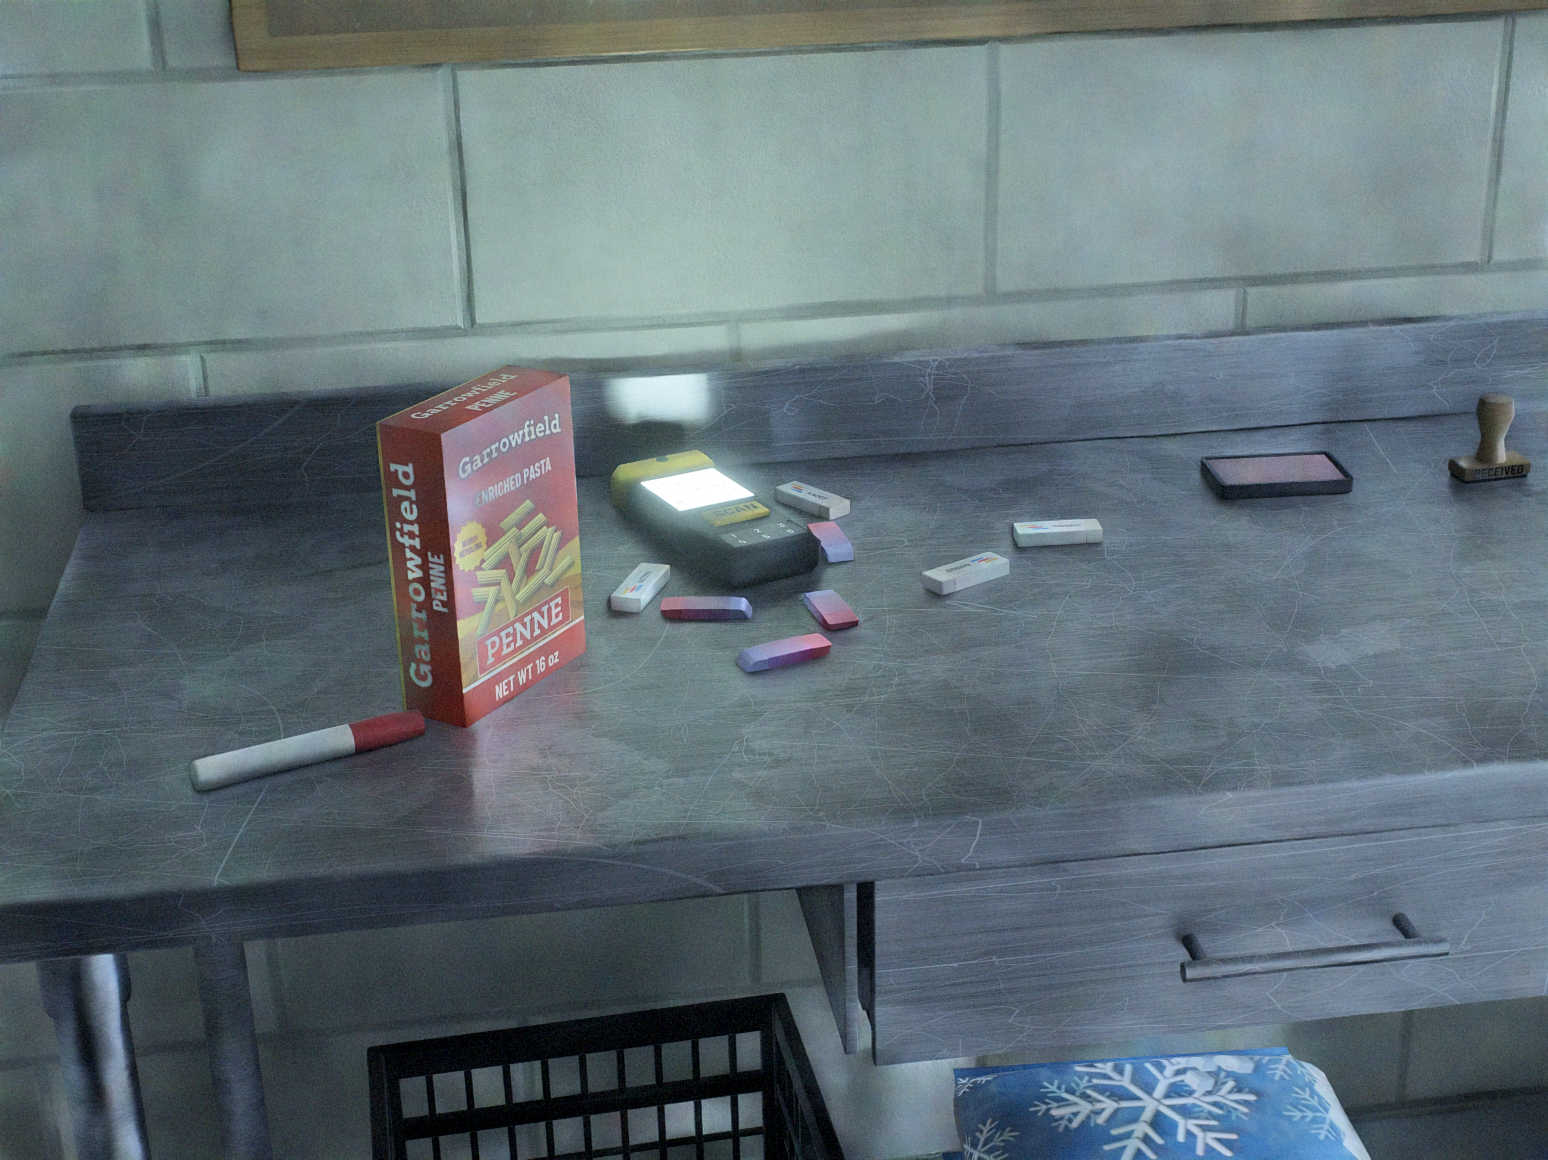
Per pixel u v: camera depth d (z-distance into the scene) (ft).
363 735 4.218
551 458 4.413
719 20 5.269
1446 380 5.885
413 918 3.888
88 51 5.153
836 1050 6.507
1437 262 5.839
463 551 4.217
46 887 3.805
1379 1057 6.805
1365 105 5.647
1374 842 4.205
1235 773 4.084
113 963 4.008
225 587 5.026
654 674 4.542
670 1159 6.568
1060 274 5.701
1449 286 5.870
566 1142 6.492
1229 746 4.184
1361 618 4.716
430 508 4.173
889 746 4.218
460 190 5.398
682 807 4.014
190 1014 6.151
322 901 3.849
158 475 5.478
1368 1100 6.862
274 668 4.614
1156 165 5.628
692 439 5.643
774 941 6.335
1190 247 5.724
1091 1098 5.962
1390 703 4.336
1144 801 4.018
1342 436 5.794
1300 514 5.284
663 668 4.567
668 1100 5.827
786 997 5.798
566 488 4.479
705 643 4.678
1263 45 5.550
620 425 5.601
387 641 4.727
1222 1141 5.785
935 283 5.662
